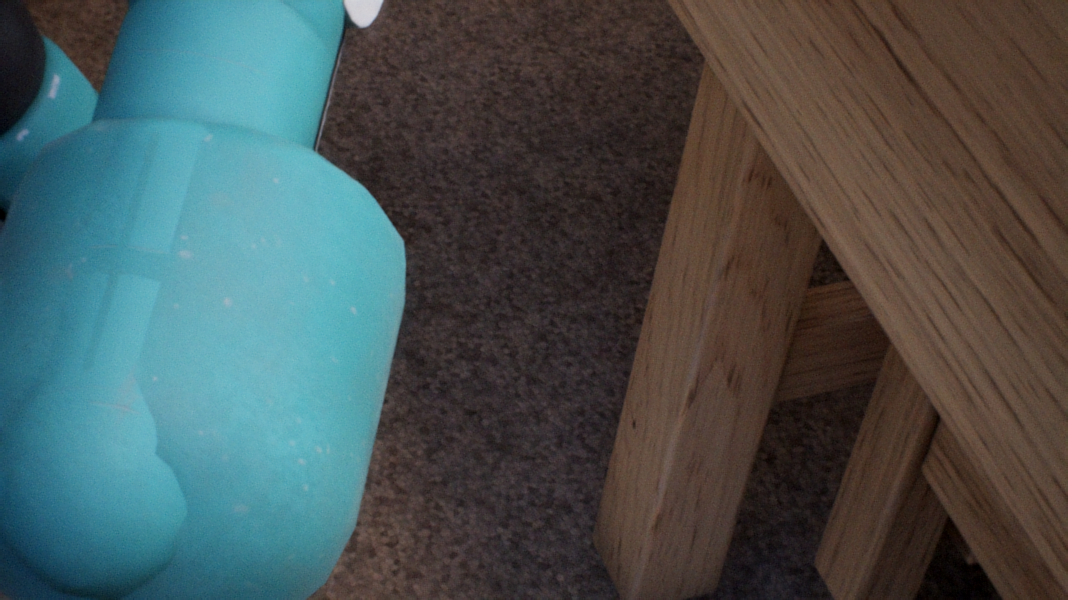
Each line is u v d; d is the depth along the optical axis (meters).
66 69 0.166
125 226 0.125
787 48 0.557
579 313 1.038
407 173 1.089
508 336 1.023
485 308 1.033
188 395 0.120
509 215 1.078
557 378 1.009
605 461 0.979
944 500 0.766
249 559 0.123
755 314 0.814
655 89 1.156
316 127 0.136
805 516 0.971
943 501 0.767
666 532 0.891
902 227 0.522
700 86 0.776
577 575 0.934
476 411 0.989
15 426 0.120
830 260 1.084
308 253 0.127
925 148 0.506
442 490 0.956
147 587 0.122
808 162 0.558
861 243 0.540
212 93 0.129
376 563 0.925
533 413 0.992
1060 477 0.479
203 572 0.122
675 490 0.873
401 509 0.946
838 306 0.859
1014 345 0.487
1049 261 0.469
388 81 1.134
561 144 1.117
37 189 0.130
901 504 0.792
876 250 0.534
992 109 0.479
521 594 0.923
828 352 0.864
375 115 1.115
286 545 0.124
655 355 0.851
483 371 1.006
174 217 0.125
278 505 0.122
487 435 0.980
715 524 0.899
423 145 1.104
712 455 0.865
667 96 1.153
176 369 0.120
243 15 0.132
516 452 0.976
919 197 0.512
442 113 1.122
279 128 0.131
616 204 1.092
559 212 1.083
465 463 0.968
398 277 0.134
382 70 1.139
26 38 0.161
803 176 0.561
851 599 0.830
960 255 0.501
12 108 0.161
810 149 0.556
